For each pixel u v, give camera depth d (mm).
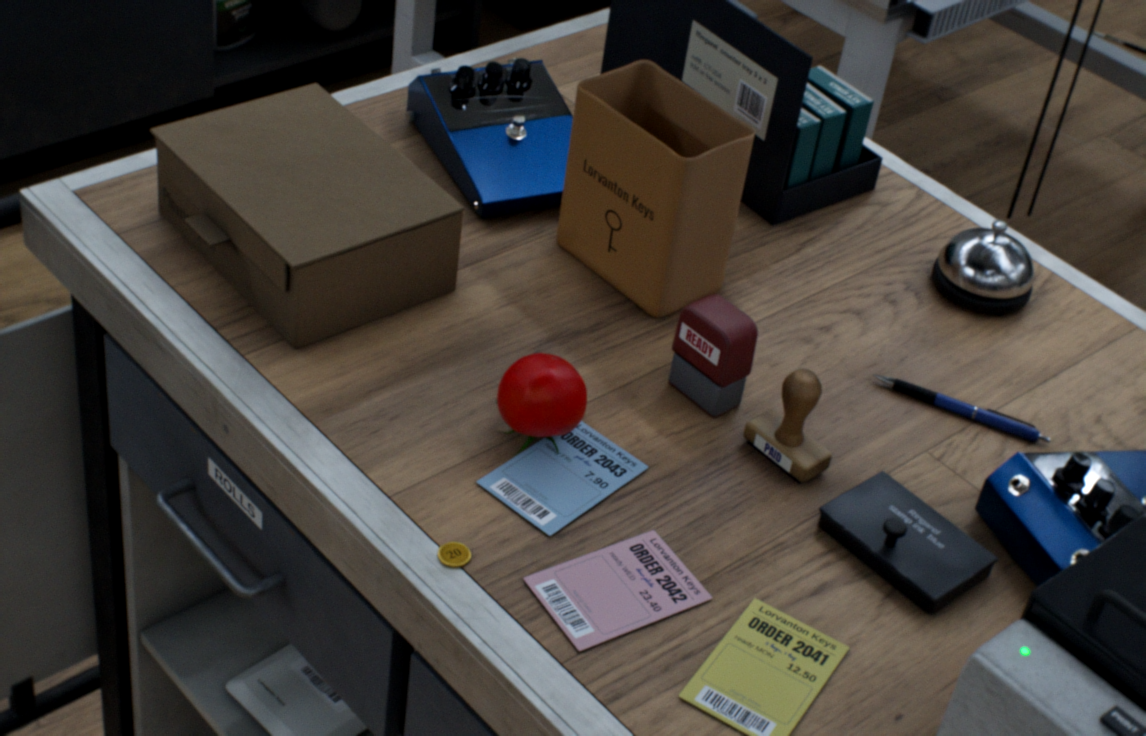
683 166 1303
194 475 1401
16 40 2613
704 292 1414
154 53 2796
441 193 1353
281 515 1306
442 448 1244
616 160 1360
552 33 1738
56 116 2736
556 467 1239
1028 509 1206
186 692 1653
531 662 1099
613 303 1402
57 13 2635
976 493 1274
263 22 3146
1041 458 1231
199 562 1696
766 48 1452
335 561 1215
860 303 1442
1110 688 992
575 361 1338
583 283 1418
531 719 1081
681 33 1534
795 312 1421
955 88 3473
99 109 2784
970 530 1242
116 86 2782
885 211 1556
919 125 3342
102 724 2033
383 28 3180
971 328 1433
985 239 1444
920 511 1224
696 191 1328
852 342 1399
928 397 1344
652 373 1338
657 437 1281
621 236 1388
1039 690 984
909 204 1569
